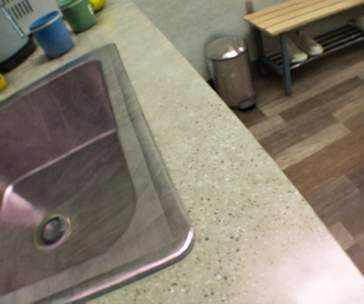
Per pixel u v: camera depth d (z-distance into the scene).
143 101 0.385
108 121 0.639
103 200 0.519
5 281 0.445
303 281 0.185
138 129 0.340
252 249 0.212
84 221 0.496
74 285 0.223
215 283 0.201
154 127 0.341
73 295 0.215
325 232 0.204
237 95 1.683
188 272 0.212
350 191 1.192
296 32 1.764
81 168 0.597
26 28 0.859
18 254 0.481
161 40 0.511
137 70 0.453
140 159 0.306
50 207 0.543
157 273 0.218
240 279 0.198
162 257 0.222
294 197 0.232
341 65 1.797
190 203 0.255
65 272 0.234
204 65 1.780
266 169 0.258
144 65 0.458
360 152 1.310
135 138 0.332
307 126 1.515
